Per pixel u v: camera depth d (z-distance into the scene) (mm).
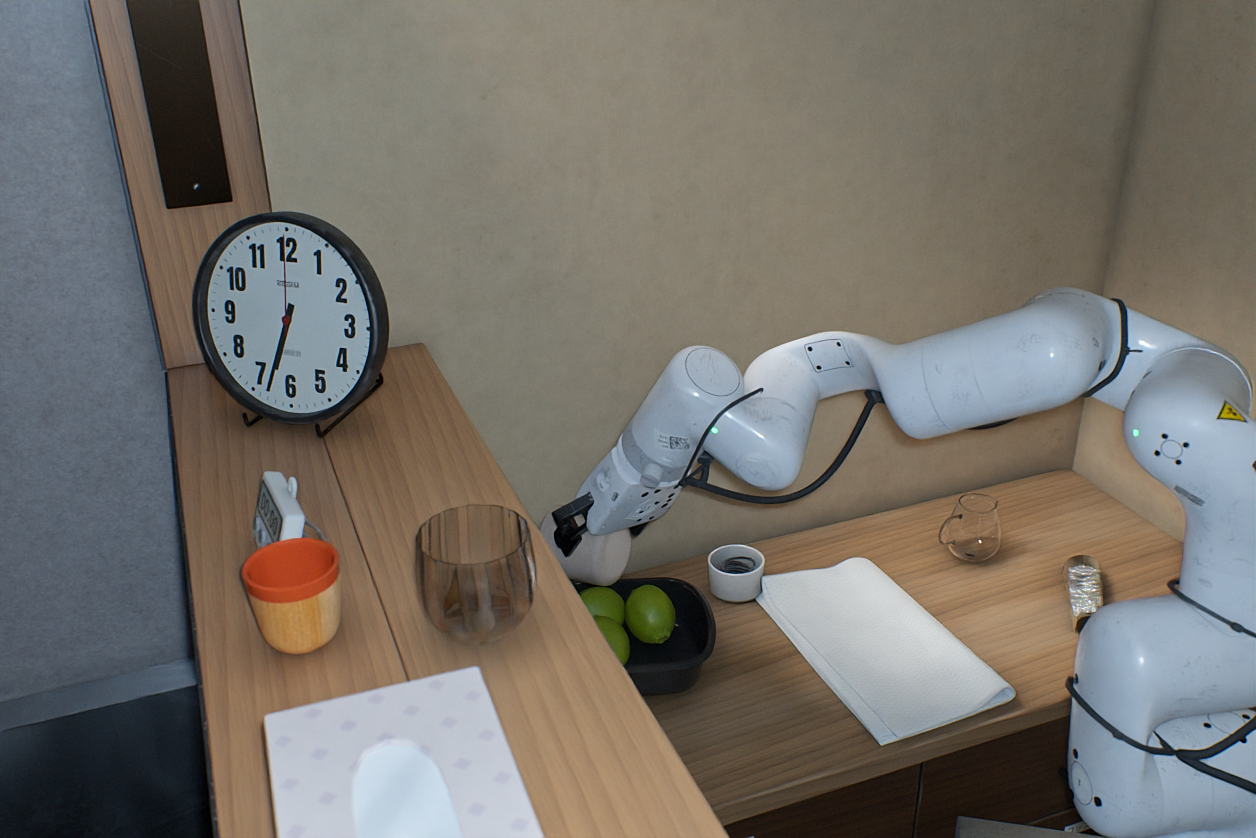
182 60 1140
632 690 785
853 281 1507
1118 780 920
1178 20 1468
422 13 1178
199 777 1451
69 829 1414
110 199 1199
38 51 1122
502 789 573
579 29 1243
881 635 1412
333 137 1196
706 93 1326
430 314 1314
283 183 1197
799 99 1371
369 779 588
